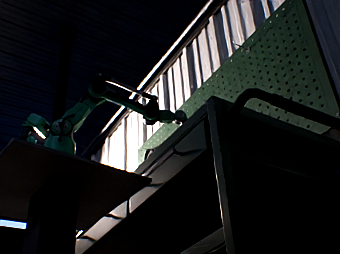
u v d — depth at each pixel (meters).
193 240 1.579
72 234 1.209
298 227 1.513
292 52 1.744
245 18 2.175
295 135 1.274
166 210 1.367
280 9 1.886
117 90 6.655
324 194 1.337
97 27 5.664
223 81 2.109
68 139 1.363
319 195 1.341
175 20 5.617
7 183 1.225
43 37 5.727
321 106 1.541
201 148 1.138
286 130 1.263
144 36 5.820
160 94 2.771
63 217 1.218
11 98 6.674
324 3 1.724
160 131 2.537
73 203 1.257
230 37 2.236
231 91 2.028
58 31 5.676
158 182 1.287
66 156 1.137
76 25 5.616
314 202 1.379
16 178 1.207
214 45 2.319
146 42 5.902
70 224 1.220
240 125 1.209
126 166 2.912
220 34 2.338
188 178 1.212
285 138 1.278
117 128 3.232
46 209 1.199
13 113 6.966
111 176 1.233
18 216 1.393
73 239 1.204
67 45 5.507
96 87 1.499
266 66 1.908
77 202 1.267
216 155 1.072
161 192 1.304
